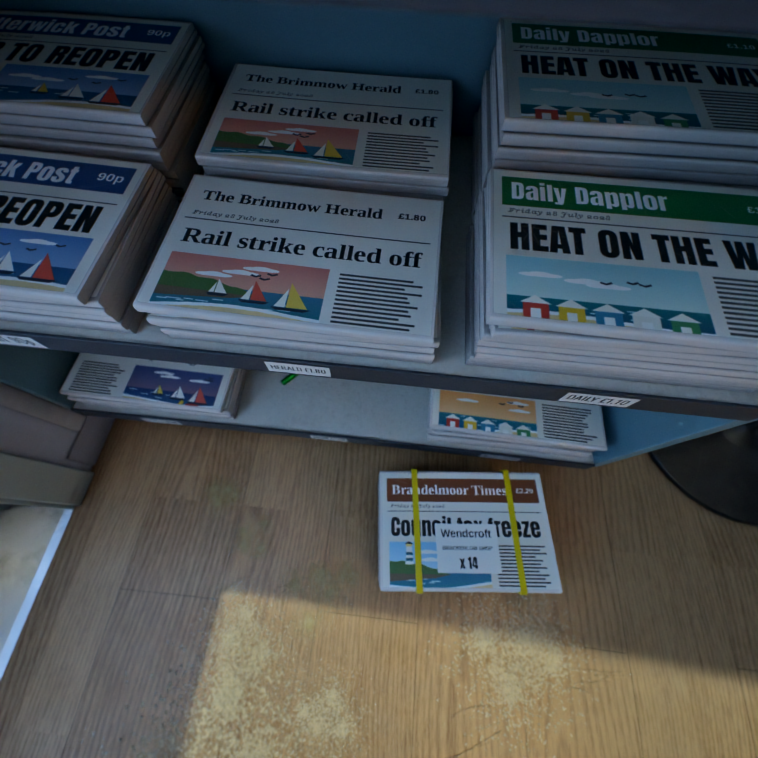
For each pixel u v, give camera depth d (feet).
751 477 2.528
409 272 1.156
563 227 1.079
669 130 1.084
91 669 2.137
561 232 1.071
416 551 1.893
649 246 1.050
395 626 2.225
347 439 2.181
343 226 1.234
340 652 2.172
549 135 1.128
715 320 0.950
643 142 1.118
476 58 1.467
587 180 1.161
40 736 2.016
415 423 2.204
